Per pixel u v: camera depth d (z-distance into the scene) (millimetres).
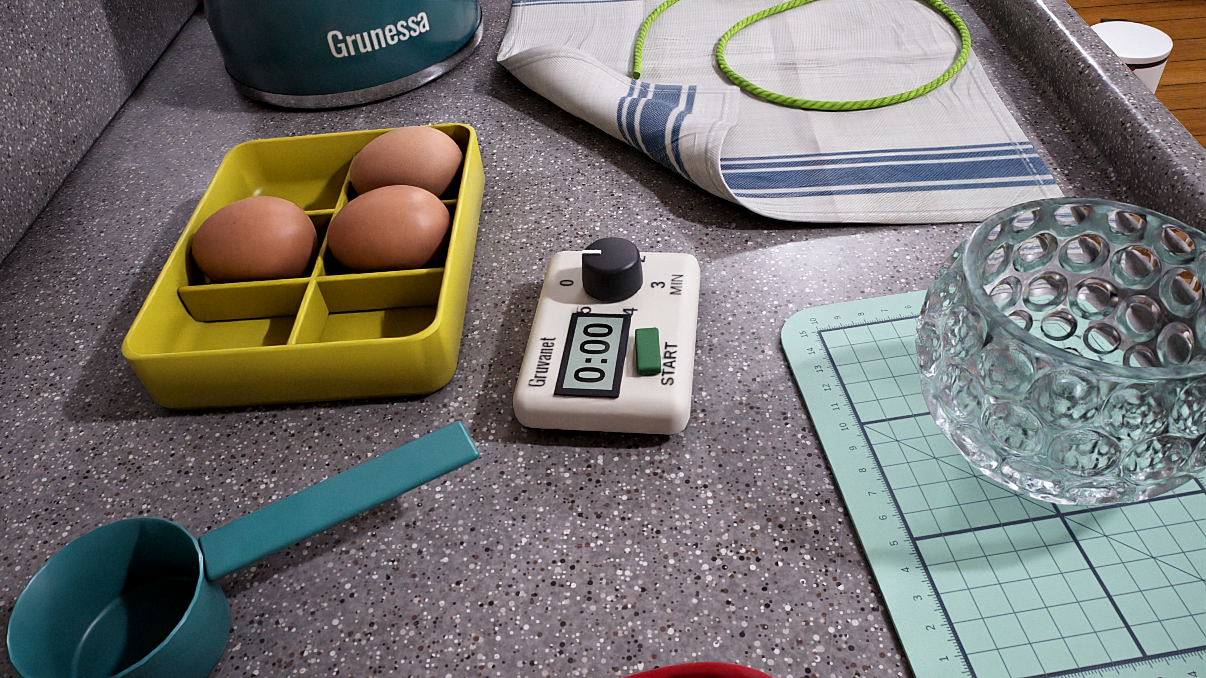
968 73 491
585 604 278
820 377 335
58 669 267
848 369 337
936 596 267
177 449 341
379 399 351
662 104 458
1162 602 259
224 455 336
